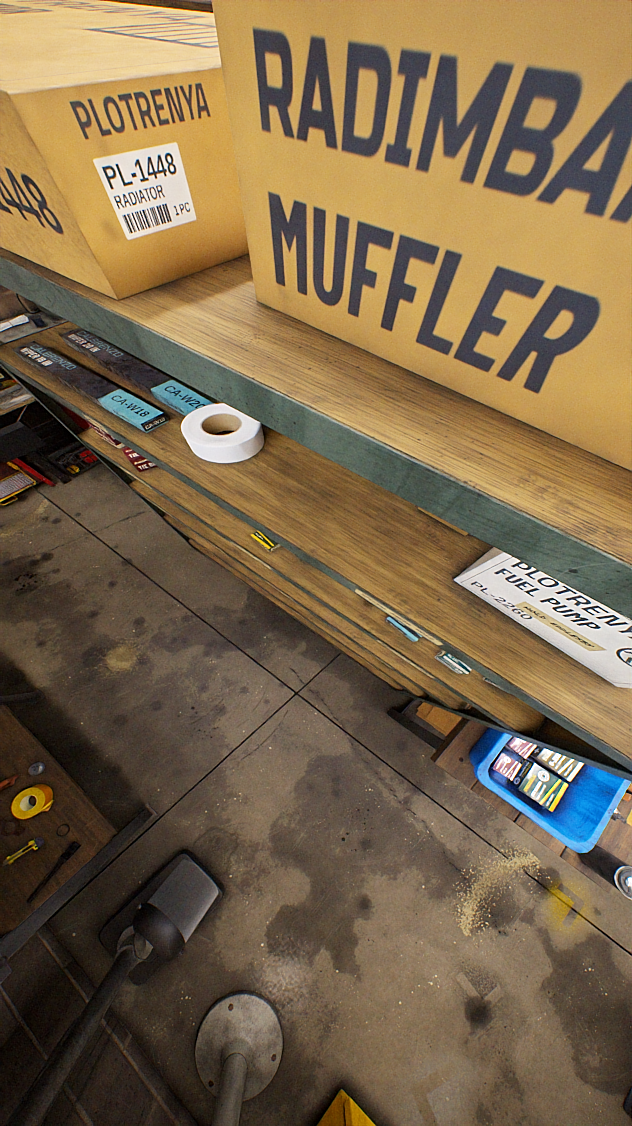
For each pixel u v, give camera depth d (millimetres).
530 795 900
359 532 578
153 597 2088
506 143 136
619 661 414
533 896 1458
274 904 1435
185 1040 1256
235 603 2077
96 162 223
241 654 1930
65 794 1431
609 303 153
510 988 1329
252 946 1374
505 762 922
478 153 143
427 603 518
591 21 106
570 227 142
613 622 366
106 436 1046
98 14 352
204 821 1565
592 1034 1276
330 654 1937
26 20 322
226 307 288
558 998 1318
